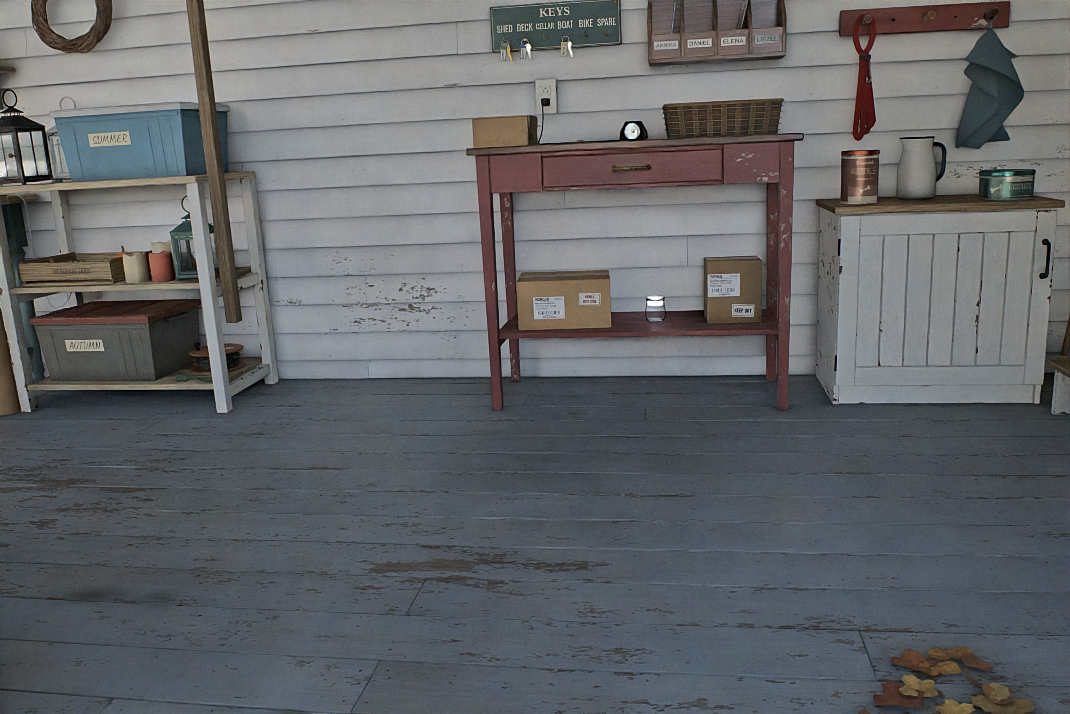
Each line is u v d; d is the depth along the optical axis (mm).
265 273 3283
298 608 1668
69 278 3017
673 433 2561
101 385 3046
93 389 3055
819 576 1692
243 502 2201
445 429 2701
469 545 1904
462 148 3089
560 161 2653
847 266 2629
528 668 1440
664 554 1816
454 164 3115
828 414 2662
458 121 3082
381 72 3077
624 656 1461
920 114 2845
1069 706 1267
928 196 2732
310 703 1373
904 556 1751
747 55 2749
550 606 1633
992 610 1537
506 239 3076
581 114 3014
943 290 2610
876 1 2789
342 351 3345
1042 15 2716
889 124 2862
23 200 3255
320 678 1439
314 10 3061
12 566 1896
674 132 2590
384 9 3023
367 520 2057
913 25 2759
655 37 2777
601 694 1362
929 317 2636
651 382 3112
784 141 2540
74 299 3363
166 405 3121
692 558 1793
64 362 3105
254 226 3208
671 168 2609
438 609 1641
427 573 1784
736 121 2556
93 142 2880
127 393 3313
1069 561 1692
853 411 2679
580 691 1372
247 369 3200
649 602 1630
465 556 1852
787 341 2678
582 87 2990
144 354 3039
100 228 3385
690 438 2512
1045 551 1737
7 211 3282
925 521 1902
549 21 2924
